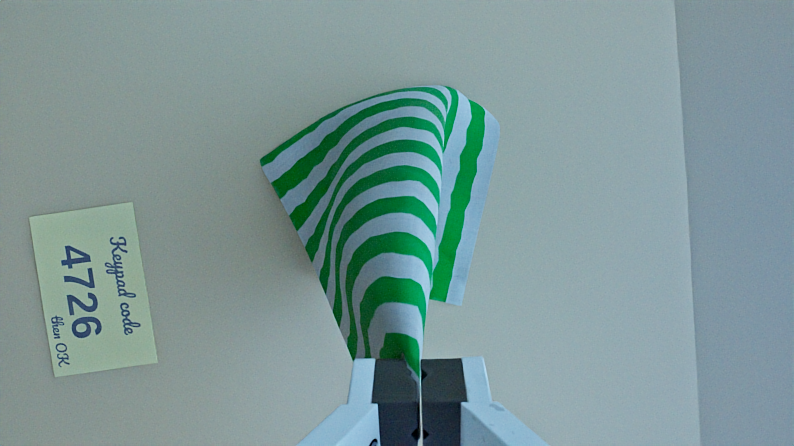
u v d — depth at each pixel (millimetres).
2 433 283
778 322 289
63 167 281
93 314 281
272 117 282
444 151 281
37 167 281
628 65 285
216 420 285
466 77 283
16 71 279
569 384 288
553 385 288
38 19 279
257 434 286
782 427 290
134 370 284
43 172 281
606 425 289
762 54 286
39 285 282
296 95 282
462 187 283
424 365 123
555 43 284
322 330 285
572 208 286
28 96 280
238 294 284
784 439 291
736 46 285
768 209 288
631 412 289
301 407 286
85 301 281
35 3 279
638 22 284
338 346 285
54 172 281
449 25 283
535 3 283
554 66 284
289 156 271
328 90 282
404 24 282
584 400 288
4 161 280
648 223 287
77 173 281
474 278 286
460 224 284
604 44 284
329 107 282
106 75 280
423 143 207
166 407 285
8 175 280
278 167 273
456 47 283
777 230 288
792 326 289
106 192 282
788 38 286
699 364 289
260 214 283
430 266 159
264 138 282
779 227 288
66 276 281
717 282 288
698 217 287
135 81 280
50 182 281
